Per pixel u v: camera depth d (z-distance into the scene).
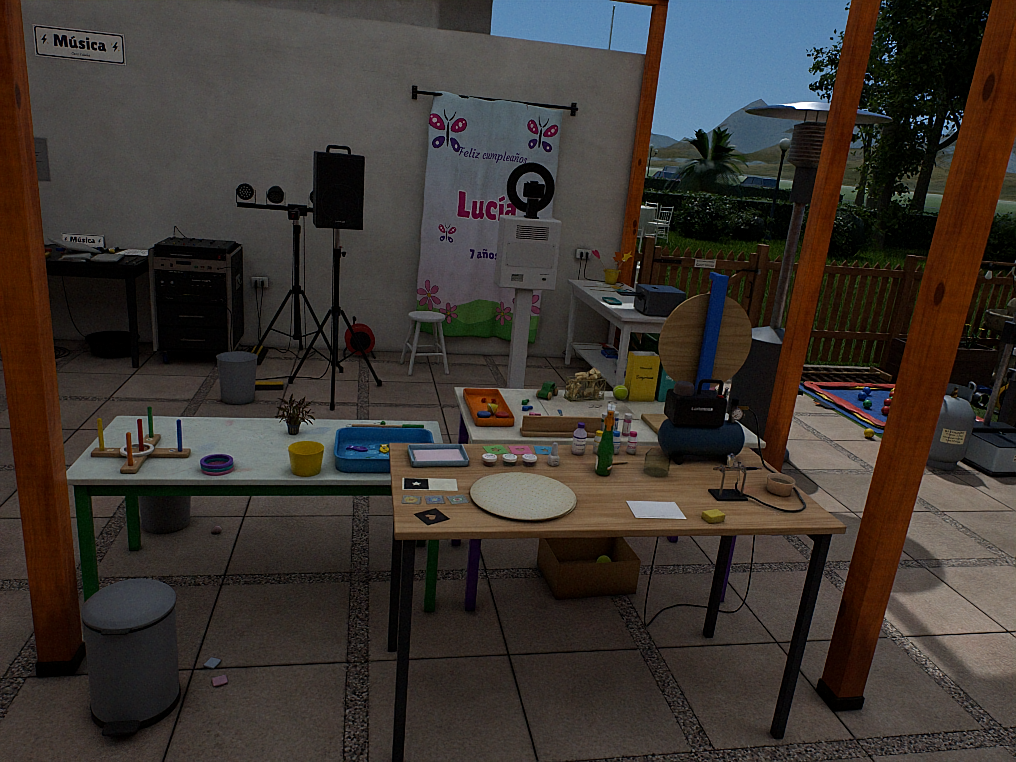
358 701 2.388
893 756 2.362
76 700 2.286
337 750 2.188
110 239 5.754
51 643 2.342
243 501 3.602
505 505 2.048
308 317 6.213
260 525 3.396
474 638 2.747
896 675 2.756
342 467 2.654
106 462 2.572
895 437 2.290
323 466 2.697
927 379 2.198
